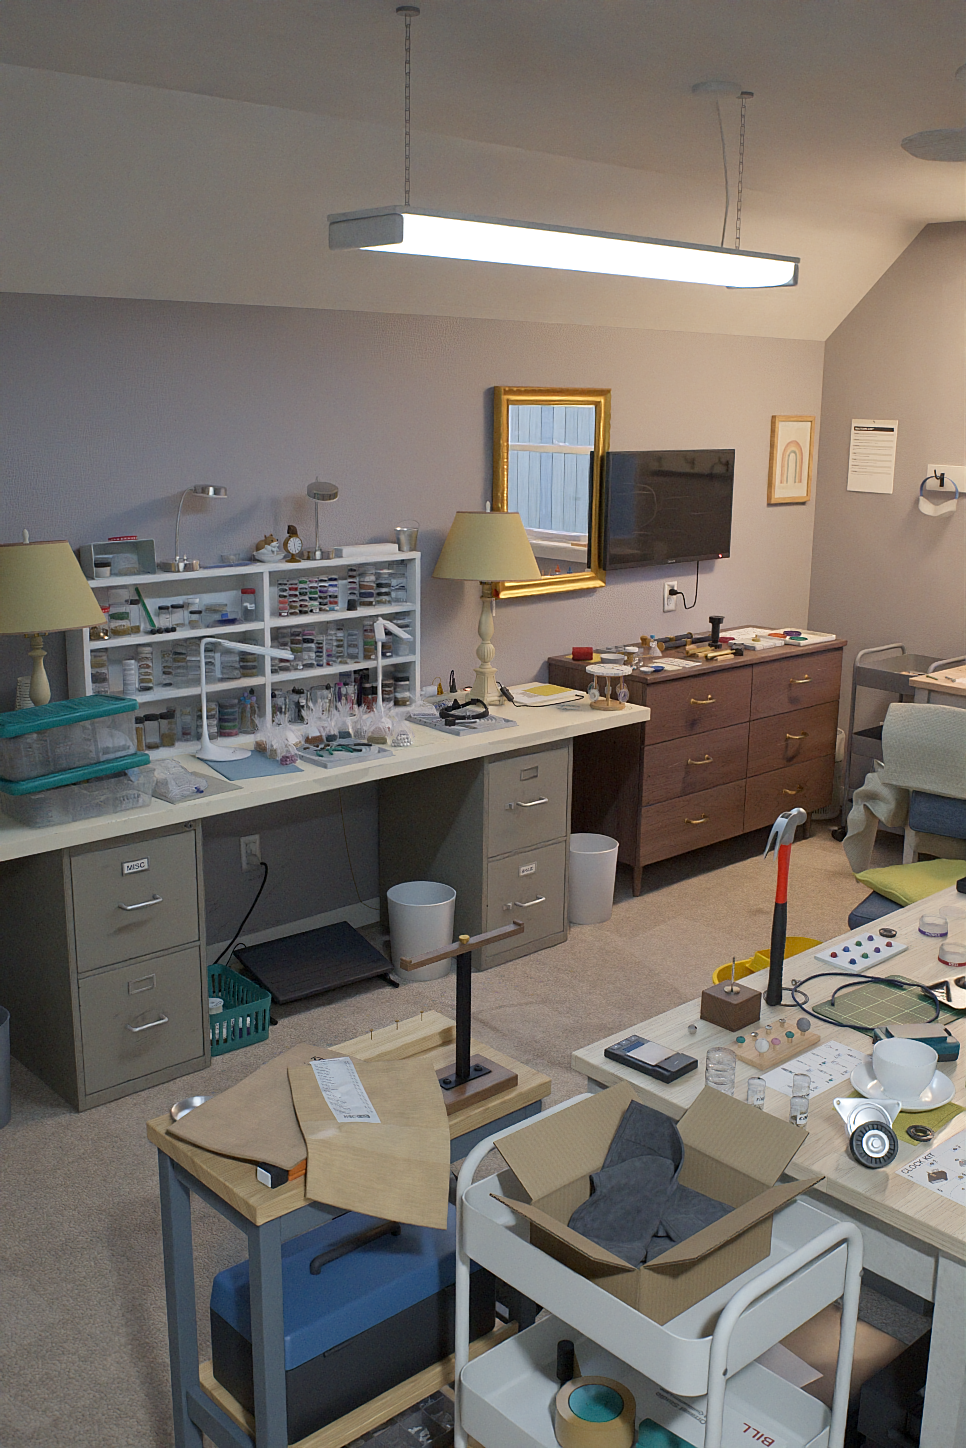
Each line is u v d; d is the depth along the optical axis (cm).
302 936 420.1
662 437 524.7
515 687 488.3
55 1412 239.5
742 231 484.2
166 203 348.5
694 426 536.1
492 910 428.5
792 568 596.3
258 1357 179.5
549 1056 375.7
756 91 313.7
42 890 337.5
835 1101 186.1
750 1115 187.9
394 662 439.6
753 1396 190.5
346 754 390.1
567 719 441.5
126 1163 319.6
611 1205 180.9
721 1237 159.3
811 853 546.1
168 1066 357.1
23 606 332.1
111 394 371.8
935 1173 180.7
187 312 382.5
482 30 264.7
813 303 551.6
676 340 520.4
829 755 554.6
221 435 396.9
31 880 341.6
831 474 590.8
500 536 437.7
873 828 403.4
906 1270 177.3
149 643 391.2
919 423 556.7
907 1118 194.7
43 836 319.6
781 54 278.7
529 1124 189.2
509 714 447.2
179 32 267.7
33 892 341.8
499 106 336.2
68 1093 344.5
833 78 298.7
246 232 370.6
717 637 523.4
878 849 551.8
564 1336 202.4
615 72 298.1
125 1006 345.1
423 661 464.1
